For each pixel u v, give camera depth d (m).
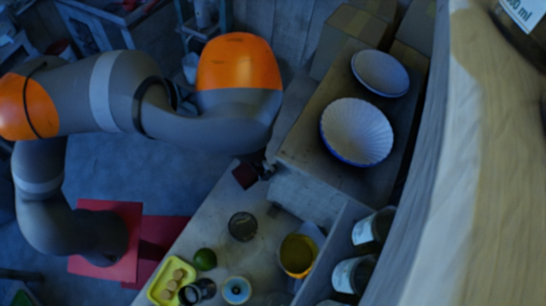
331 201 0.566
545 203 0.061
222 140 0.322
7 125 0.273
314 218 0.724
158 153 1.856
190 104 2.036
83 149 1.817
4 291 1.146
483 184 0.064
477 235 0.056
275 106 0.347
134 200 1.663
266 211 0.810
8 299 1.017
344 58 0.687
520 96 0.089
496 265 0.051
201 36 1.472
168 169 1.800
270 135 0.345
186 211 1.663
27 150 0.390
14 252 1.320
